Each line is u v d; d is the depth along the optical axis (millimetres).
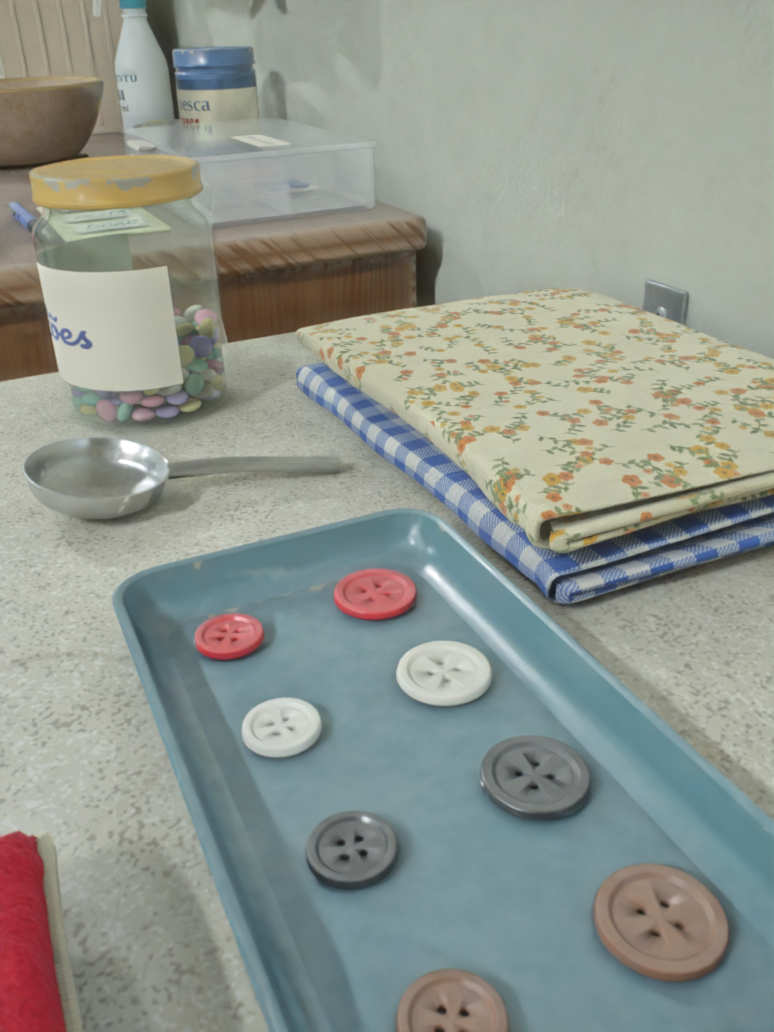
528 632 267
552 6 513
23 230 650
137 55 1090
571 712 246
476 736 242
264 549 303
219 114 835
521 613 270
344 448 409
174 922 198
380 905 197
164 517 358
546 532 291
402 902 197
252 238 610
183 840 218
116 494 372
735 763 235
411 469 366
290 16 839
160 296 403
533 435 326
